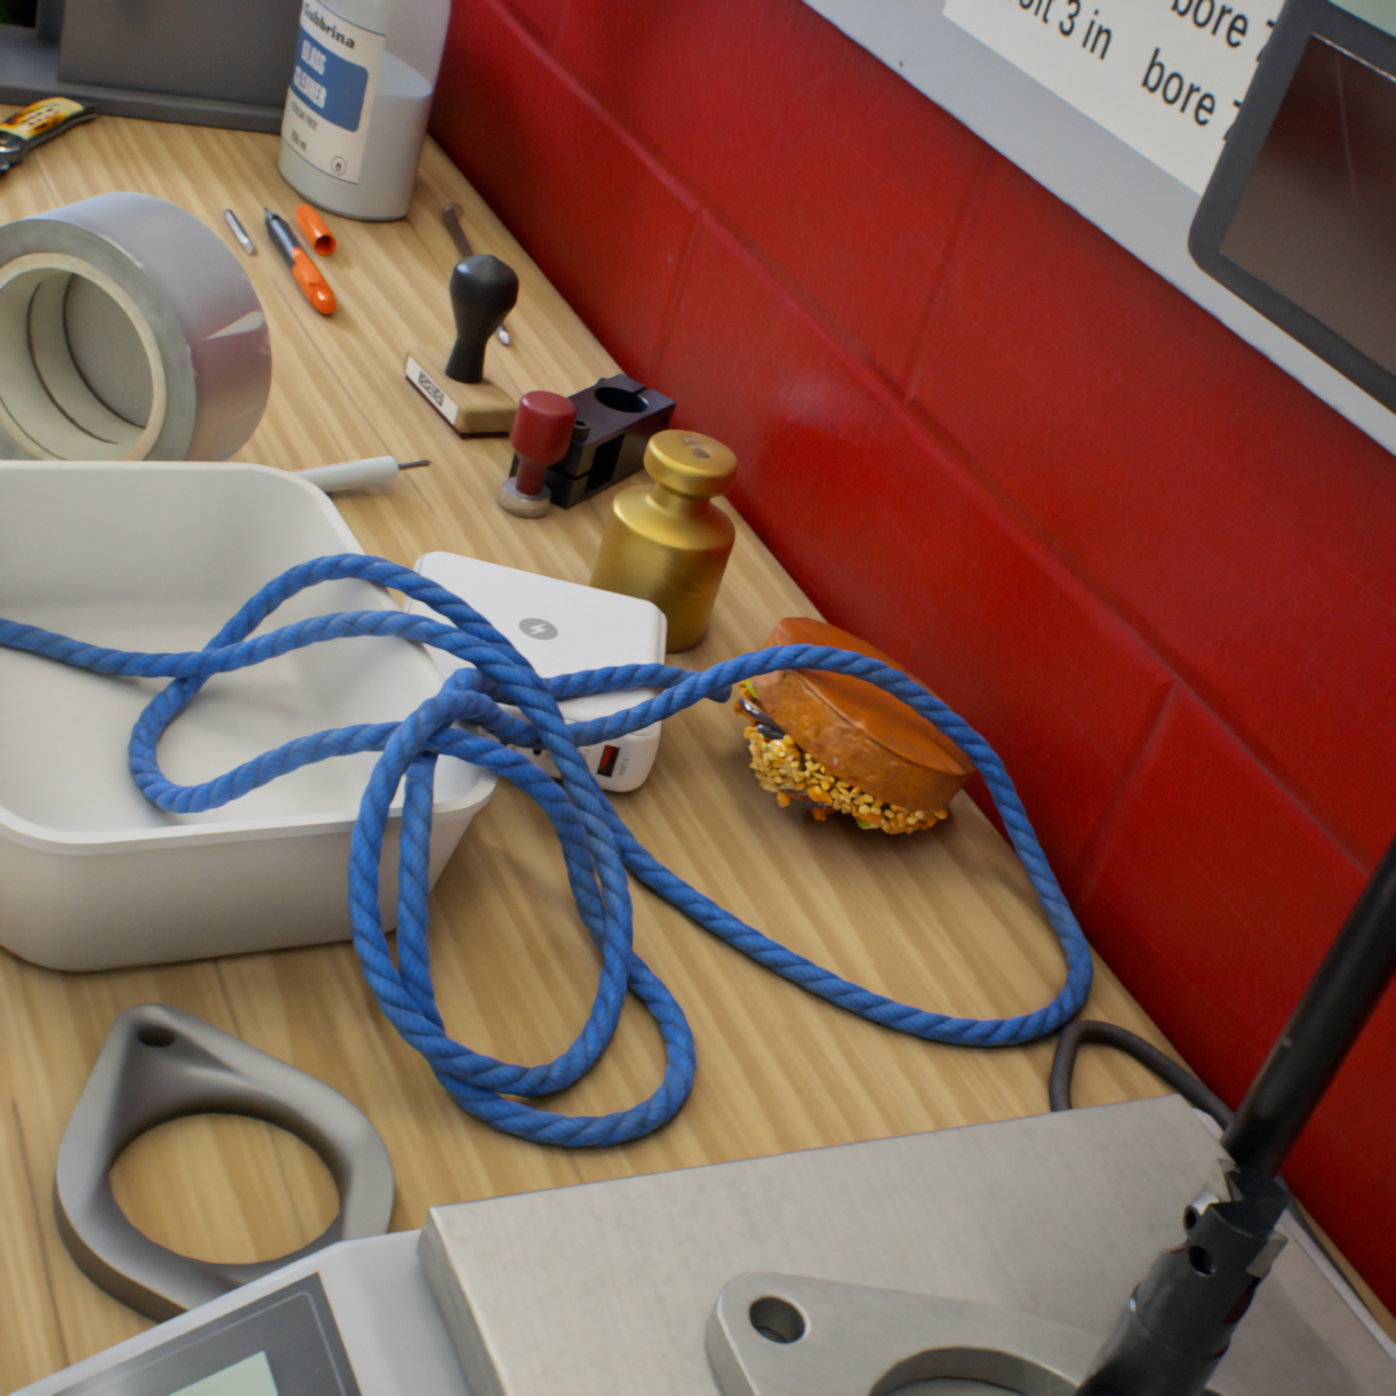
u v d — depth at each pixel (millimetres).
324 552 725
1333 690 642
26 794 644
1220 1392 420
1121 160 694
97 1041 571
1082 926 751
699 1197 441
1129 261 721
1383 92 364
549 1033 623
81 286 814
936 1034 664
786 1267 430
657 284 1028
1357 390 605
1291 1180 662
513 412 941
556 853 698
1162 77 674
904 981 691
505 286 919
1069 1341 420
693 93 992
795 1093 630
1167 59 672
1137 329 718
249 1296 420
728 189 964
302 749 608
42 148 1088
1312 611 649
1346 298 372
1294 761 657
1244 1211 355
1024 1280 446
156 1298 496
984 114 759
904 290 841
